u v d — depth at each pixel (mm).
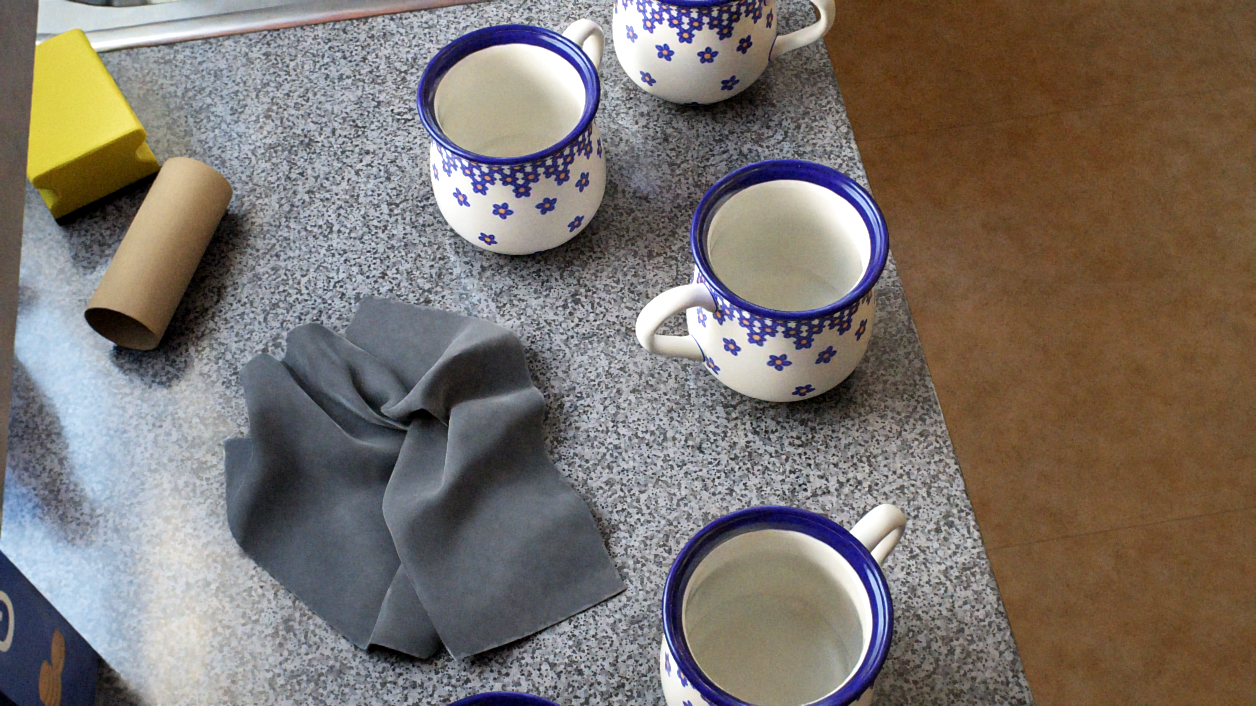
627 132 838
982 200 1879
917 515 707
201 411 747
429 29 885
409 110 851
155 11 895
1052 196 1880
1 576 576
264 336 771
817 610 665
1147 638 1565
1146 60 1999
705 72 804
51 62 818
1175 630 1569
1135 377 1736
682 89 815
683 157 827
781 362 692
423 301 780
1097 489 1659
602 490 718
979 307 1793
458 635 667
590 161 751
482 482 700
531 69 770
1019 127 1942
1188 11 2045
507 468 711
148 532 712
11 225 151
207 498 721
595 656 673
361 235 804
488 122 809
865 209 690
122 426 744
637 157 828
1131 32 2026
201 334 772
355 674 672
